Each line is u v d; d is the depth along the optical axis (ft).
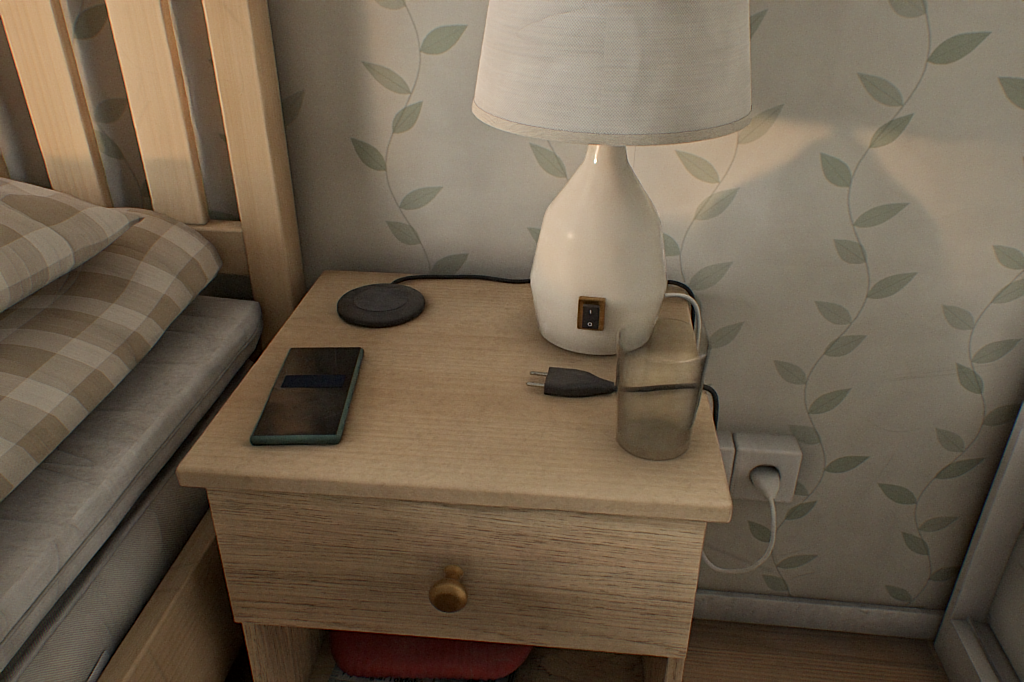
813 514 3.700
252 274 3.155
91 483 2.169
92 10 2.919
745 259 3.137
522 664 3.135
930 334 3.218
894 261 3.087
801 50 2.760
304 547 2.278
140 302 2.663
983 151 2.866
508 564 2.238
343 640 3.014
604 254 2.474
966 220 2.988
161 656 2.313
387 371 2.565
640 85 2.044
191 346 2.814
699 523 2.105
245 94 2.816
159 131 2.966
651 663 2.844
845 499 3.642
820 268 3.127
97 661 2.174
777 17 2.717
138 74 2.873
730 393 3.433
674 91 2.065
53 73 2.901
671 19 2.005
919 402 3.370
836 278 3.141
